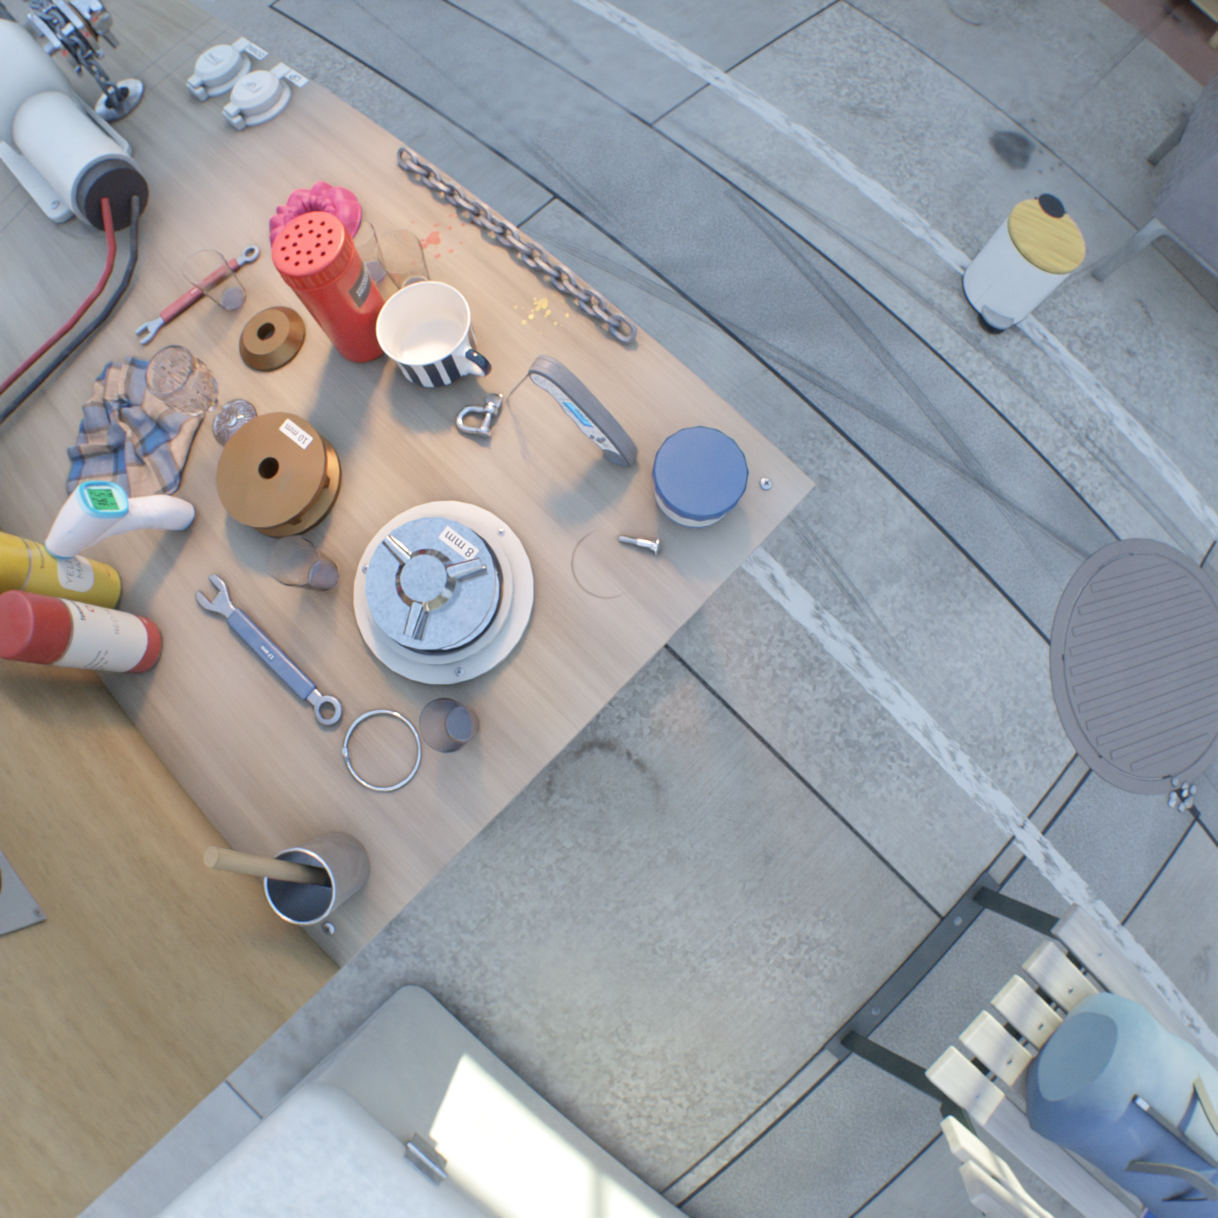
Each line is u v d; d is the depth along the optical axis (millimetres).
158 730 697
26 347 760
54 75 678
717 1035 1416
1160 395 1579
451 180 770
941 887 1445
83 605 592
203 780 690
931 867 1451
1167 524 1536
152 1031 403
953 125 1687
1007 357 1593
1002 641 1509
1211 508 1538
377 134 783
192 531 722
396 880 675
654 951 1442
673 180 1663
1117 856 1440
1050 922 1152
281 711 697
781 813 1473
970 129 1685
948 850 1455
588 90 1708
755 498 716
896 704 1495
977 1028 987
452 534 652
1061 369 1588
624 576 708
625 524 714
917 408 1577
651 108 1697
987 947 1424
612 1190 1219
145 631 676
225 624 709
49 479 735
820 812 1472
